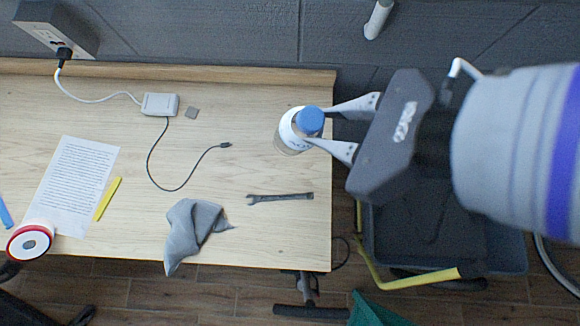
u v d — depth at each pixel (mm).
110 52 633
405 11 454
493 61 582
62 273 1420
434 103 209
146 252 598
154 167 652
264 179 638
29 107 704
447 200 1251
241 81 698
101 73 698
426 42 531
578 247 1404
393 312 1238
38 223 562
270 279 1391
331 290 1371
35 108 703
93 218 616
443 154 179
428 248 1219
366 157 222
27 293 1396
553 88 125
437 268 1020
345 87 741
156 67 661
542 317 1319
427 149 187
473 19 463
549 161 118
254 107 691
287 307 801
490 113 141
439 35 509
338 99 823
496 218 154
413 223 1247
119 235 609
